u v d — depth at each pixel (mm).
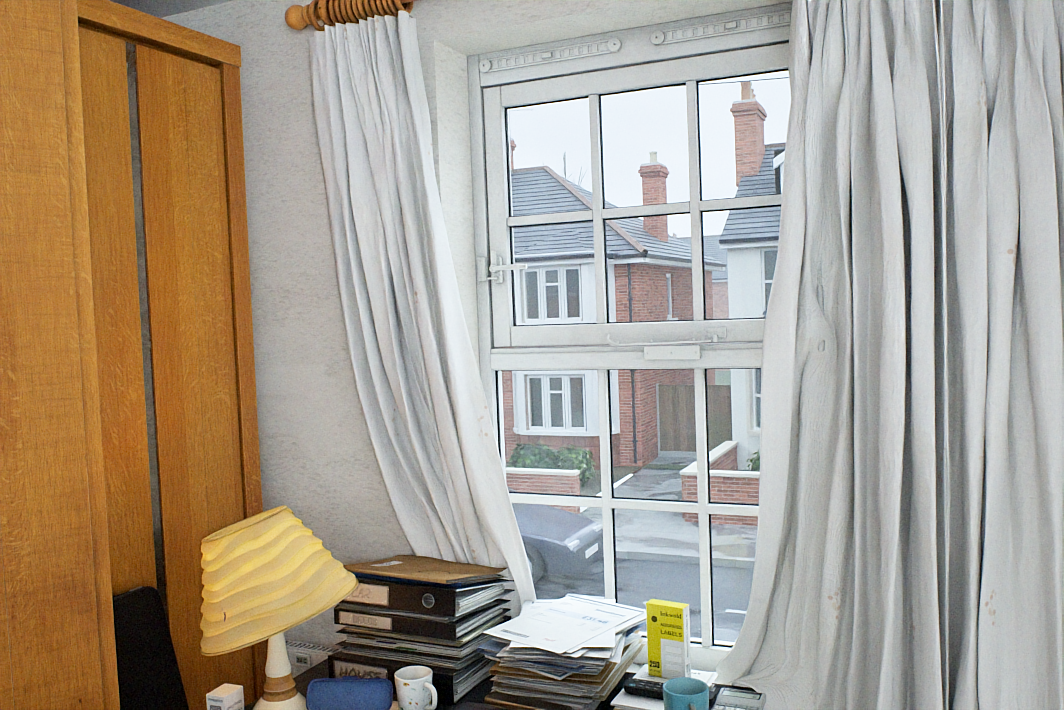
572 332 2246
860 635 1734
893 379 1609
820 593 1806
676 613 1861
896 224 1605
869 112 1690
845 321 1721
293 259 2372
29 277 1583
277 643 1835
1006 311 1576
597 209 2205
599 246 2209
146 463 2040
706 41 2058
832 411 1833
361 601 1966
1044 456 1540
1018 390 1602
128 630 1930
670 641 1872
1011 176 1578
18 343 1572
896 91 1619
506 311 2316
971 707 1618
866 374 1732
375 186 2104
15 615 1572
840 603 1796
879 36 1620
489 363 2334
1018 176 1572
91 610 1656
